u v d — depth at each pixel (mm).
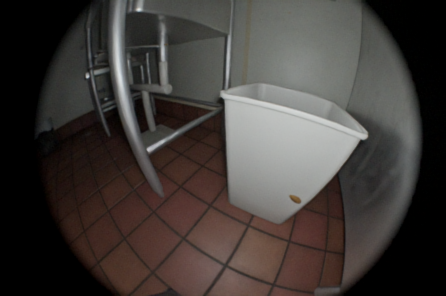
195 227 351
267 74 567
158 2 163
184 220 367
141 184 469
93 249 165
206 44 634
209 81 751
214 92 771
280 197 281
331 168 178
